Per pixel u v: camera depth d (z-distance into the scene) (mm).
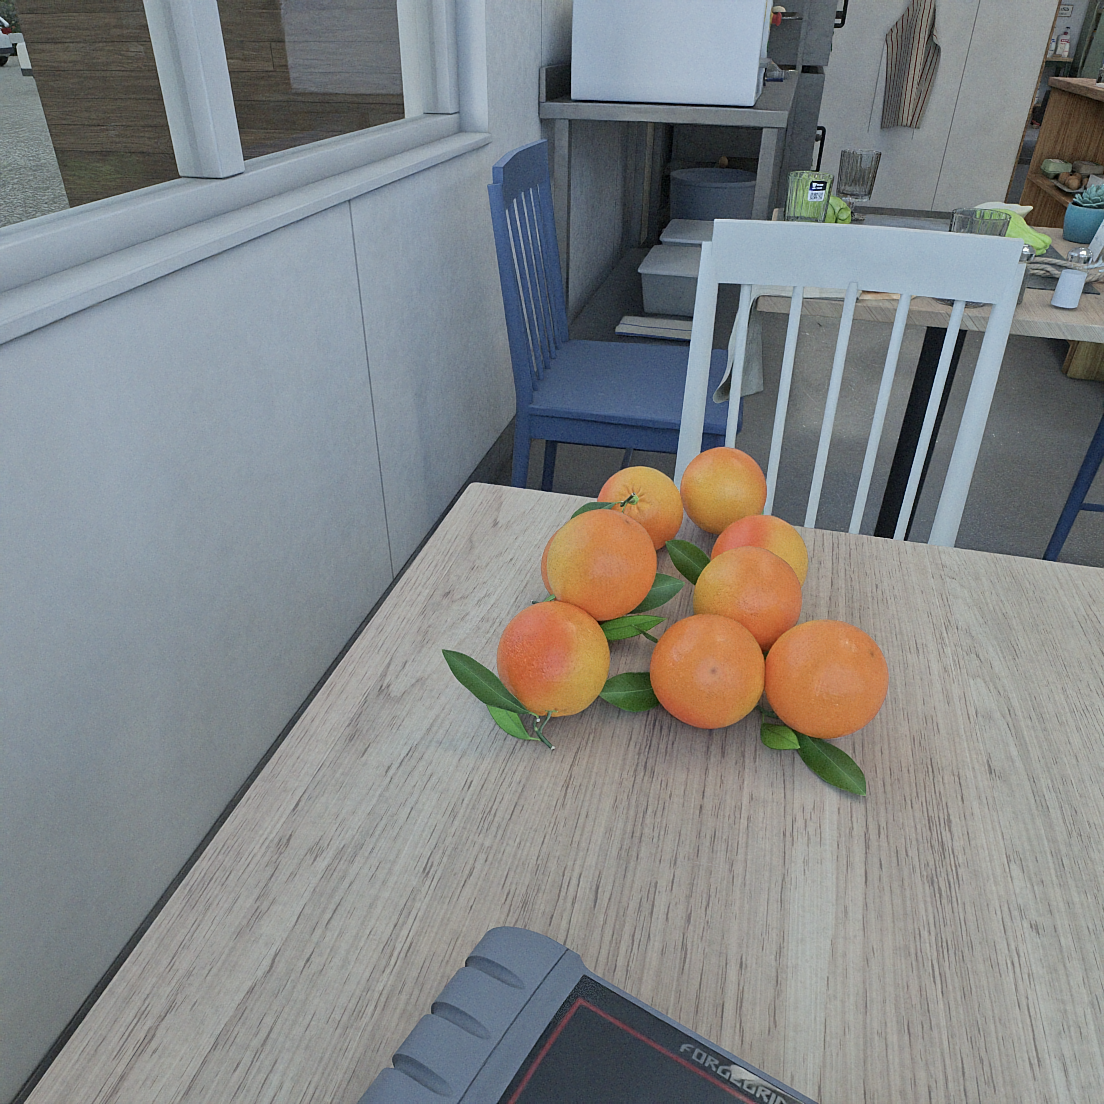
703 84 2086
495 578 628
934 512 2184
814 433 2585
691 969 373
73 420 841
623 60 2103
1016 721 504
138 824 1036
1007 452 2487
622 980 368
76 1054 338
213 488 1086
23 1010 887
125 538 941
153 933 385
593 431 1625
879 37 4608
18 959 871
